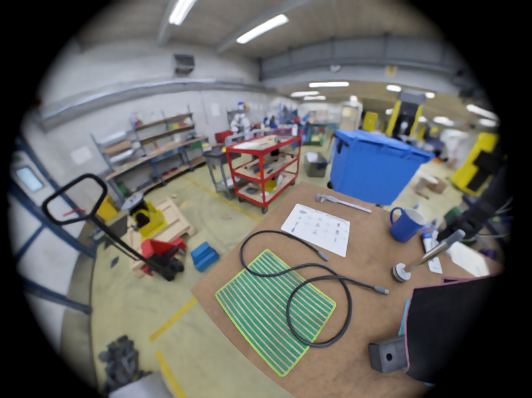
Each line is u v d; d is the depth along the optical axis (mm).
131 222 1539
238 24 1489
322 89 4276
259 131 1944
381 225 325
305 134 4613
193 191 2357
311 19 1268
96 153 1517
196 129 3356
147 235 1258
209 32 1595
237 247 333
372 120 4928
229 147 1286
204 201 2030
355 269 241
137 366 338
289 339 156
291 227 372
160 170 3000
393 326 122
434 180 1349
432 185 1587
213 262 1151
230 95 3637
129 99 1612
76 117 901
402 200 1551
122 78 1254
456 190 1508
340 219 373
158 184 2967
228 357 525
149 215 1233
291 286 237
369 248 274
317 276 248
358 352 112
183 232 1350
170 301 824
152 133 2420
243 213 1704
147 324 628
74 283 535
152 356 439
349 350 119
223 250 1262
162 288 912
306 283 233
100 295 704
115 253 1197
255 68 3716
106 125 1477
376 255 253
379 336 119
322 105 6605
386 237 287
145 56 1316
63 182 900
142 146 2342
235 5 928
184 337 607
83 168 1366
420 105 1345
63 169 943
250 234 366
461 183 1379
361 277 222
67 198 937
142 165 2504
